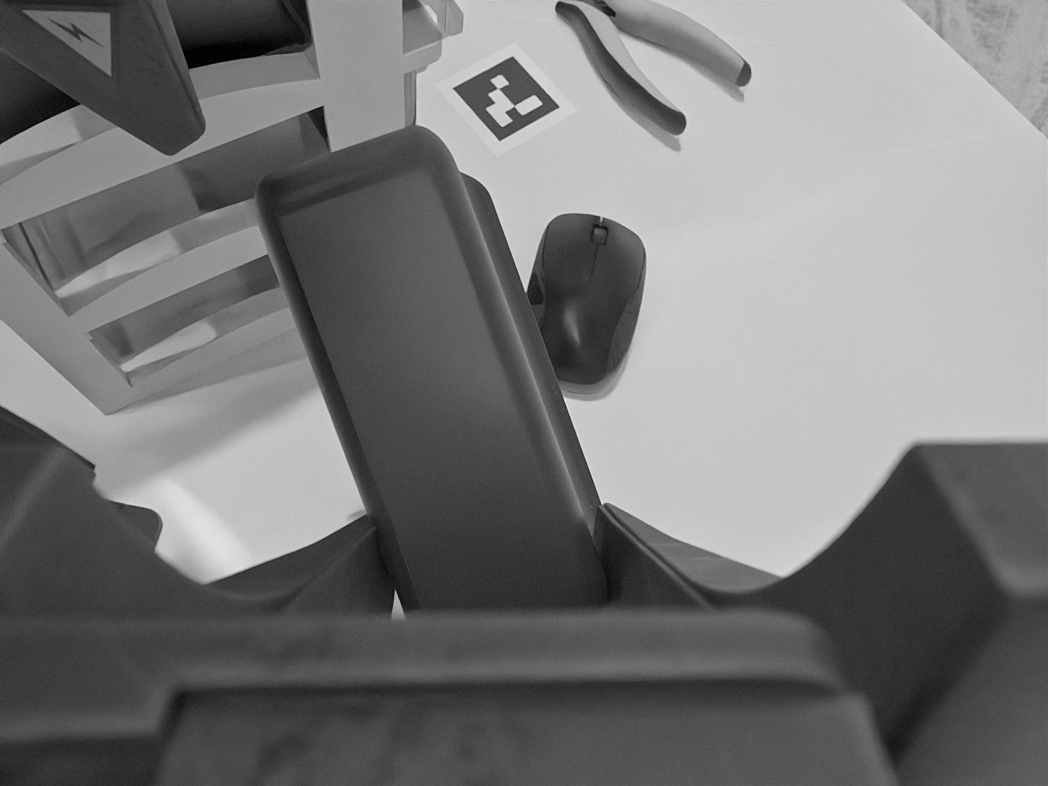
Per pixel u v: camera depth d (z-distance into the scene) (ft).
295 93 0.877
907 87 1.693
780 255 1.497
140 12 0.390
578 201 1.487
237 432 1.252
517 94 1.560
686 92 1.615
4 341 1.260
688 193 1.524
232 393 1.274
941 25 1.743
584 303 1.266
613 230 1.389
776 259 1.493
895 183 1.594
